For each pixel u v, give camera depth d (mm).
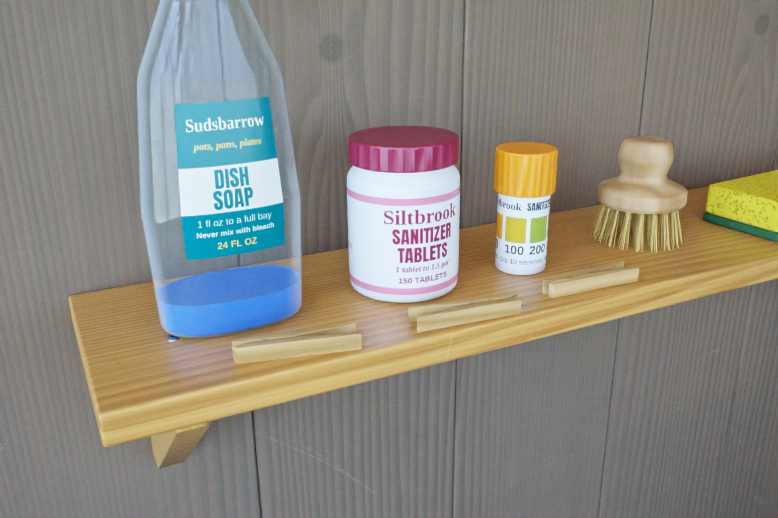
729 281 557
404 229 474
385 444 683
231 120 413
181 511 611
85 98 483
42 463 547
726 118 743
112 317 482
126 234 522
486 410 725
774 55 745
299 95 545
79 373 538
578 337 749
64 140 486
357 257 497
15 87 464
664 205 569
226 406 405
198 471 607
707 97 723
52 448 547
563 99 649
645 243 601
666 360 819
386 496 703
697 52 699
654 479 877
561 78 641
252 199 430
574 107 657
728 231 627
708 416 885
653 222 577
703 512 944
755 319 866
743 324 859
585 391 778
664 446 866
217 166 416
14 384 521
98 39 476
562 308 491
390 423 678
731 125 749
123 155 505
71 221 503
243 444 617
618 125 685
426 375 679
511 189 518
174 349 439
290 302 469
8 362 514
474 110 613
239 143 418
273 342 424
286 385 417
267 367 418
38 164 484
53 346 524
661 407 841
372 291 496
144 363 424
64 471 557
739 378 888
